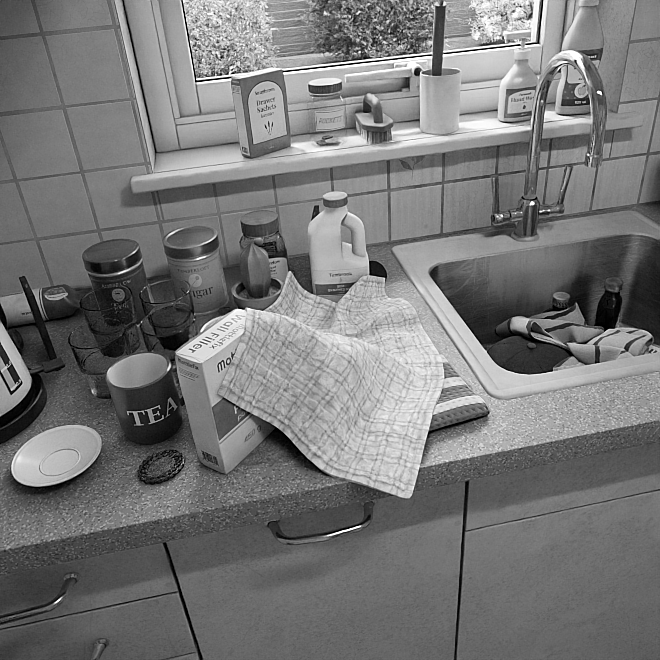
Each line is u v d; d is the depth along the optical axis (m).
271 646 0.949
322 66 1.238
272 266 1.094
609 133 1.261
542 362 1.079
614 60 1.223
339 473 0.750
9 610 0.801
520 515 0.903
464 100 1.293
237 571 0.847
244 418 0.765
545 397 0.847
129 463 0.796
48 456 0.808
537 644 1.096
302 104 1.237
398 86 1.268
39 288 1.104
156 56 1.141
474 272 1.222
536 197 1.228
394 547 0.885
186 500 0.737
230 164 1.136
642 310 1.289
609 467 0.886
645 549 1.010
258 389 0.764
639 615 1.113
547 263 1.244
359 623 0.962
